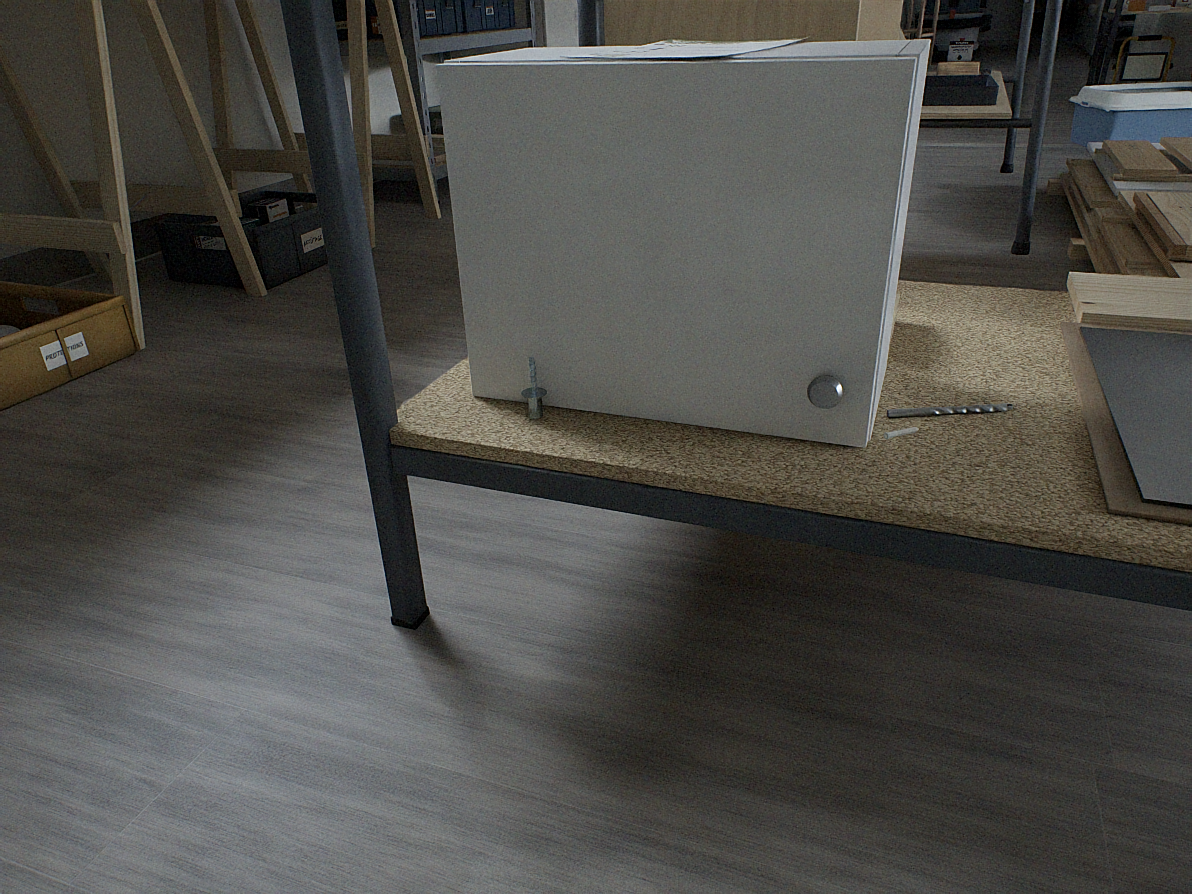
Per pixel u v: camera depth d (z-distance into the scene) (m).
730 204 0.716
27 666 0.914
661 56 0.706
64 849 0.714
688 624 0.935
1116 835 0.691
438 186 3.204
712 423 0.812
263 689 0.869
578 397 0.853
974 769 0.752
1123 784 0.734
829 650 0.891
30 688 0.885
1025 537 0.655
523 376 0.866
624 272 0.777
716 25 1.252
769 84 0.665
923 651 0.885
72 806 0.752
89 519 1.174
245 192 2.708
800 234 0.706
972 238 2.292
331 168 0.720
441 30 2.930
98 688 0.880
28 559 1.093
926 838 0.693
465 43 2.950
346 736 0.810
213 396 1.532
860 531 0.697
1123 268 1.635
